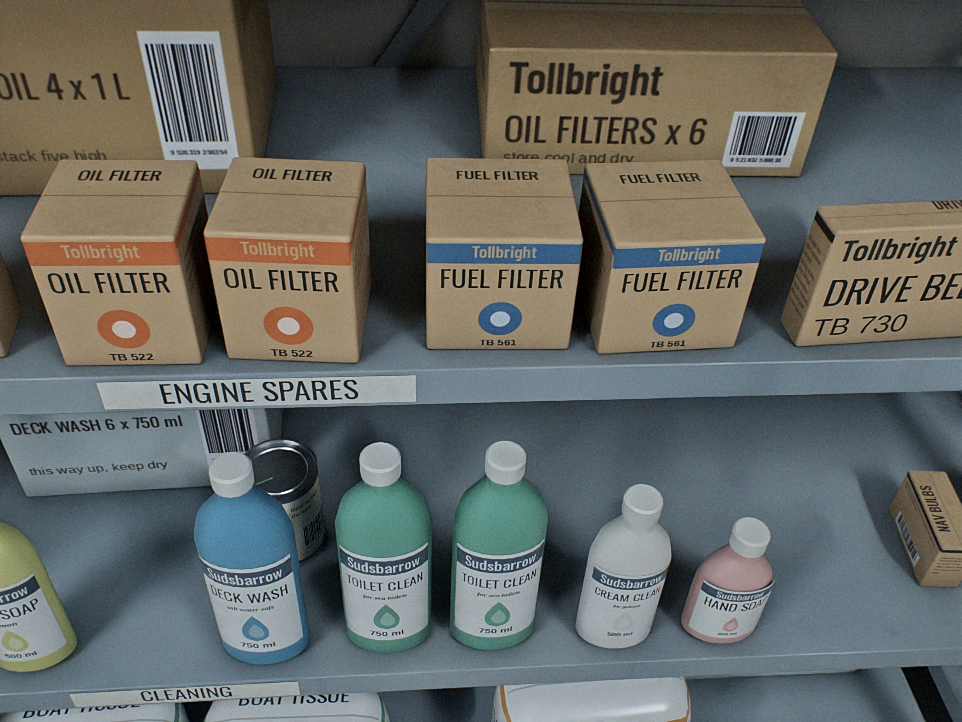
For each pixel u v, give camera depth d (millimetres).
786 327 645
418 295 661
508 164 624
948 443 1103
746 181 791
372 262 688
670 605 925
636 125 757
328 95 875
